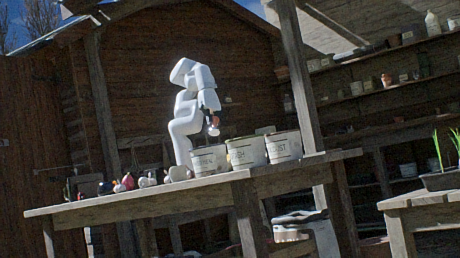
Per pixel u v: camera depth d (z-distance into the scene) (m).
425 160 6.207
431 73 6.104
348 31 6.645
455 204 1.823
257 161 2.669
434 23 5.912
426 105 6.123
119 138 5.694
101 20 5.418
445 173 1.904
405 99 6.293
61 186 5.430
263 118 7.016
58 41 5.268
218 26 6.794
